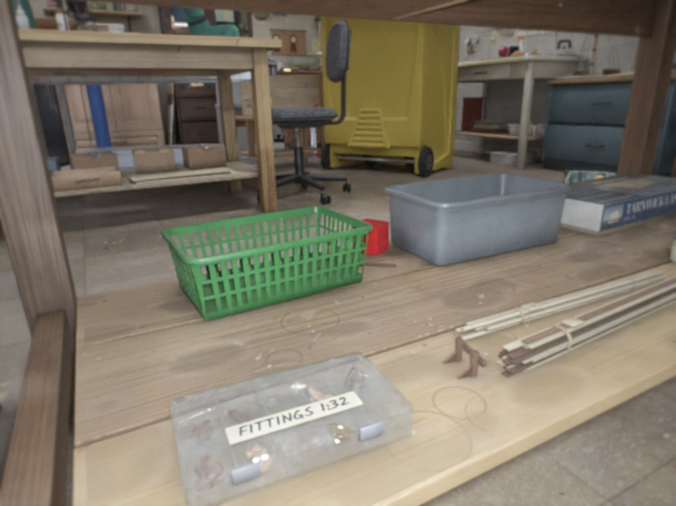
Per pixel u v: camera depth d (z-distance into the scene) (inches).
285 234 33.62
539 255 34.76
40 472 16.28
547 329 21.05
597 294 26.63
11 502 15.08
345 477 14.80
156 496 14.25
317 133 201.56
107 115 161.53
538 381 19.52
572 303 25.64
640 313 24.12
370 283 30.24
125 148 112.39
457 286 29.45
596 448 27.57
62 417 20.52
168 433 16.96
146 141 169.67
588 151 117.01
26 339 42.01
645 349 21.75
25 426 18.64
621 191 43.17
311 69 195.78
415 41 111.38
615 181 48.08
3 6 24.04
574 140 119.87
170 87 176.32
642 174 51.79
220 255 24.06
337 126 129.63
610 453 27.17
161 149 89.31
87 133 160.19
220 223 31.05
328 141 132.79
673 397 32.00
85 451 16.17
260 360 21.58
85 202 100.27
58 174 77.98
